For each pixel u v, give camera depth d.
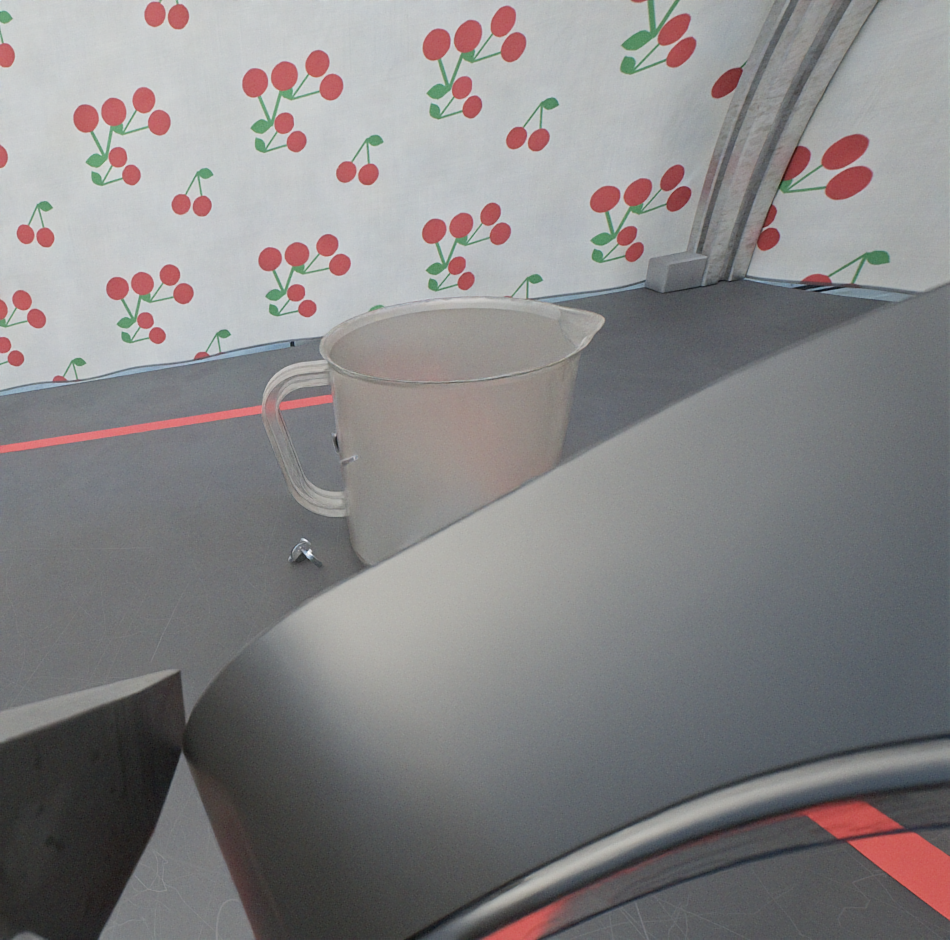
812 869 0.316
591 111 0.847
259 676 0.085
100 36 0.829
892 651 0.066
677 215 0.901
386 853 0.069
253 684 0.085
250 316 0.975
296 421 0.766
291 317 0.973
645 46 0.815
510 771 0.068
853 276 0.791
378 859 0.069
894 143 0.762
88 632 0.522
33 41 0.825
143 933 0.328
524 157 0.873
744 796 0.062
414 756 0.072
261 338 0.990
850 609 0.068
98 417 0.880
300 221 0.913
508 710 0.071
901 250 0.760
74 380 1.010
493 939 0.072
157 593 0.547
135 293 0.963
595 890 0.071
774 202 0.841
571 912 0.084
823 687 0.065
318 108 0.850
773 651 0.067
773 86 0.791
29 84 0.845
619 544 0.077
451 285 0.937
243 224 0.919
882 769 0.062
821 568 0.070
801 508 0.074
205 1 0.807
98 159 0.888
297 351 0.950
